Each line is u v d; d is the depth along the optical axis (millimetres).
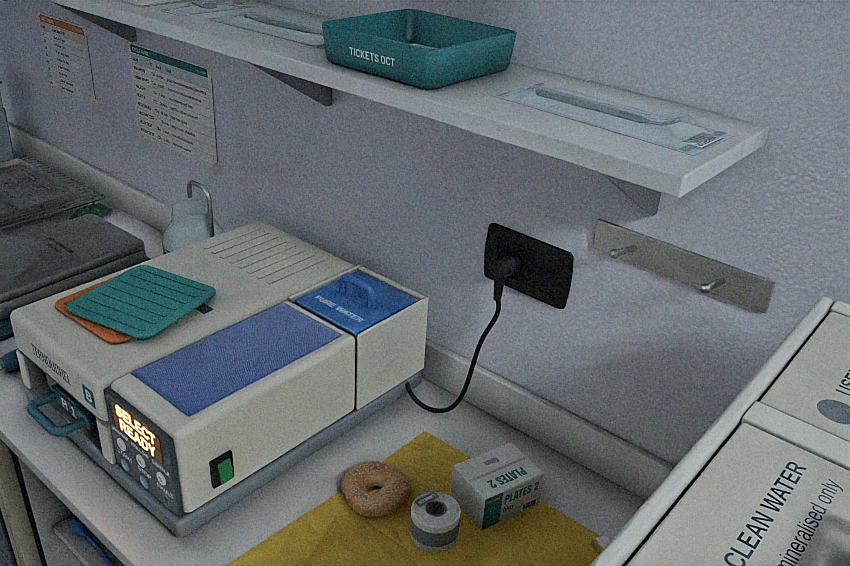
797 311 841
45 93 1836
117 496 1003
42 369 1052
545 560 951
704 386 949
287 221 1383
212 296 1093
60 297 1089
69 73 1720
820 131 764
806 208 798
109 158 1736
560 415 1097
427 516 942
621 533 465
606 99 842
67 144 1850
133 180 1698
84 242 1483
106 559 1272
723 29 791
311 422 1036
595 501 1044
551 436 1122
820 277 813
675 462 1015
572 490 1060
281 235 1295
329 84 890
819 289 818
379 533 974
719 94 817
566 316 1051
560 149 720
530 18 931
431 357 1233
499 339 1146
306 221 1348
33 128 1946
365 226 1253
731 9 779
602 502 1043
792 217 811
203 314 1072
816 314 705
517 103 808
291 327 1052
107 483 1022
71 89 1739
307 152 1284
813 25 735
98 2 1157
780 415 572
